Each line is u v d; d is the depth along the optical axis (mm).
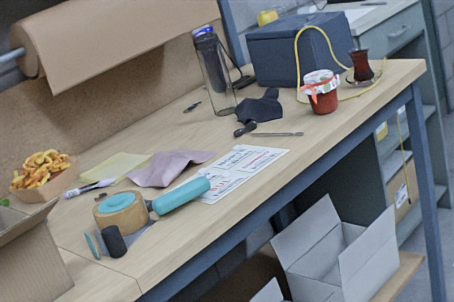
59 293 952
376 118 1513
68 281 965
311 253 1871
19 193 1382
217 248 1131
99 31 1433
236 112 1548
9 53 1327
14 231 821
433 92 2327
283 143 1325
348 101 1466
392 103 1570
